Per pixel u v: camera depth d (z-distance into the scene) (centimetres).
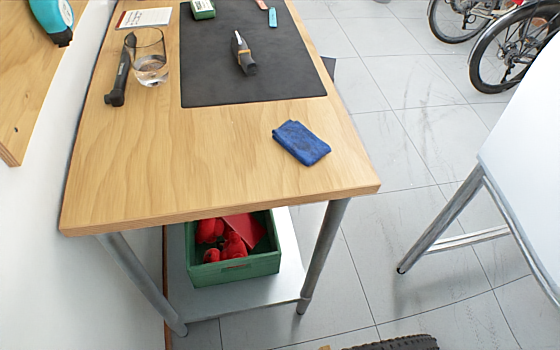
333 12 290.9
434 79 237.8
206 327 125.3
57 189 53.6
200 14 87.9
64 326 47.0
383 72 237.9
